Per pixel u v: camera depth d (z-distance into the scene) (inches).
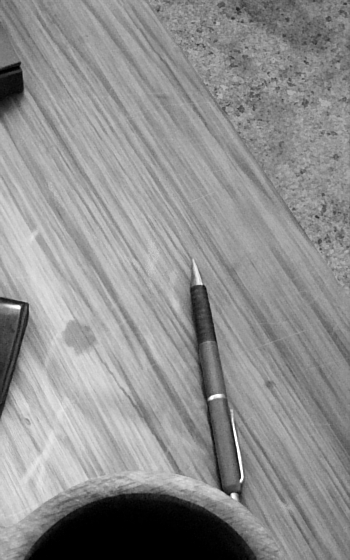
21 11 30.42
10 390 25.62
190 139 28.81
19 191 27.93
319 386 25.97
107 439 25.20
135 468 24.93
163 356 26.14
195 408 25.61
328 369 26.16
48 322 26.40
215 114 29.18
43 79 29.45
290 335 26.50
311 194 71.66
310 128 73.89
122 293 26.81
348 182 72.17
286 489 24.86
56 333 26.29
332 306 26.88
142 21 30.43
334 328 26.63
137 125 28.93
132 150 28.59
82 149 28.55
